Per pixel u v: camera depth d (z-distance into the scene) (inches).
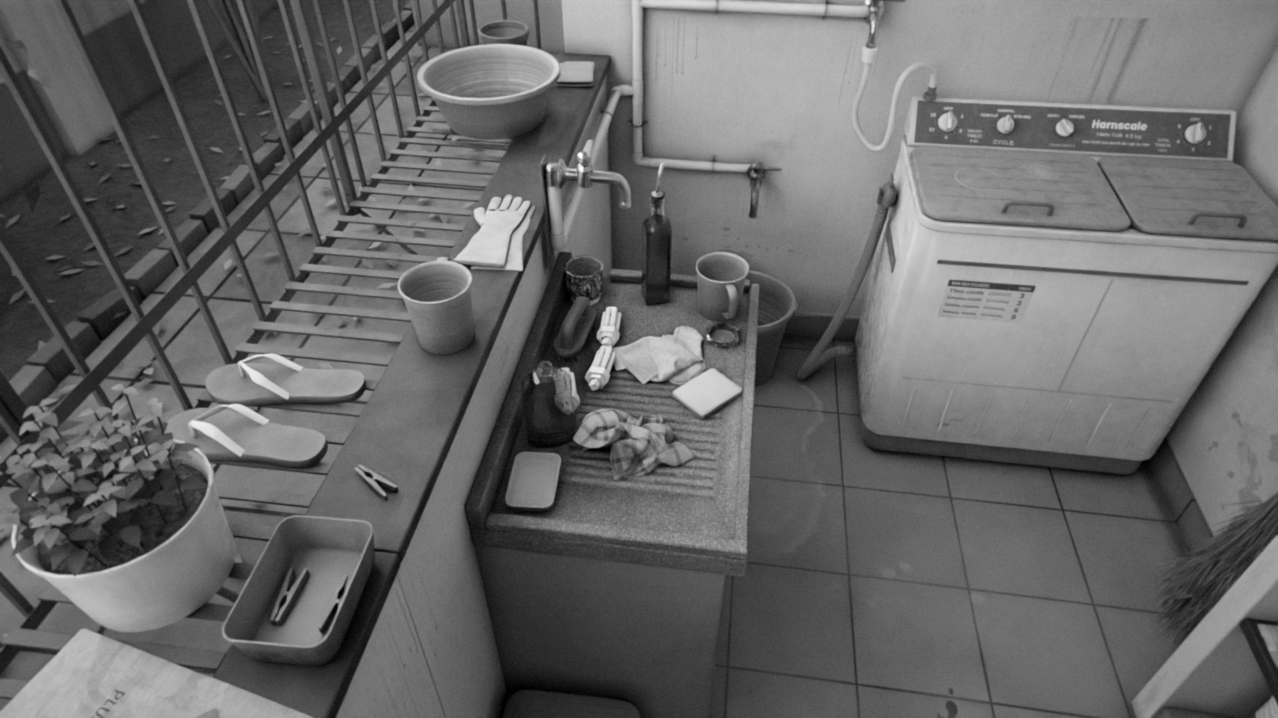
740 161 95.86
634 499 55.76
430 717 49.89
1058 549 85.82
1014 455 92.62
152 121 158.02
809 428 98.85
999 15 81.68
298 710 34.88
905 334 83.01
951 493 91.36
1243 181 77.68
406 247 69.43
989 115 84.08
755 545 86.08
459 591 53.31
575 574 56.18
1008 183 77.73
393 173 144.53
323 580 39.51
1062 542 86.48
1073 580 83.03
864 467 94.20
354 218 64.50
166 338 110.43
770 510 89.53
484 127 72.98
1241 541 70.72
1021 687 74.62
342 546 40.49
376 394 49.35
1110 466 91.70
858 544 86.19
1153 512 89.48
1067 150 83.13
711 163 95.54
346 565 40.14
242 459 45.27
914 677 75.25
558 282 70.66
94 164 145.16
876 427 92.36
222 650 76.54
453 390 49.61
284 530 39.53
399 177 69.42
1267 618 59.54
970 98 87.43
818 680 74.99
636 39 86.83
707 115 92.66
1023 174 79.01
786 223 100.53
